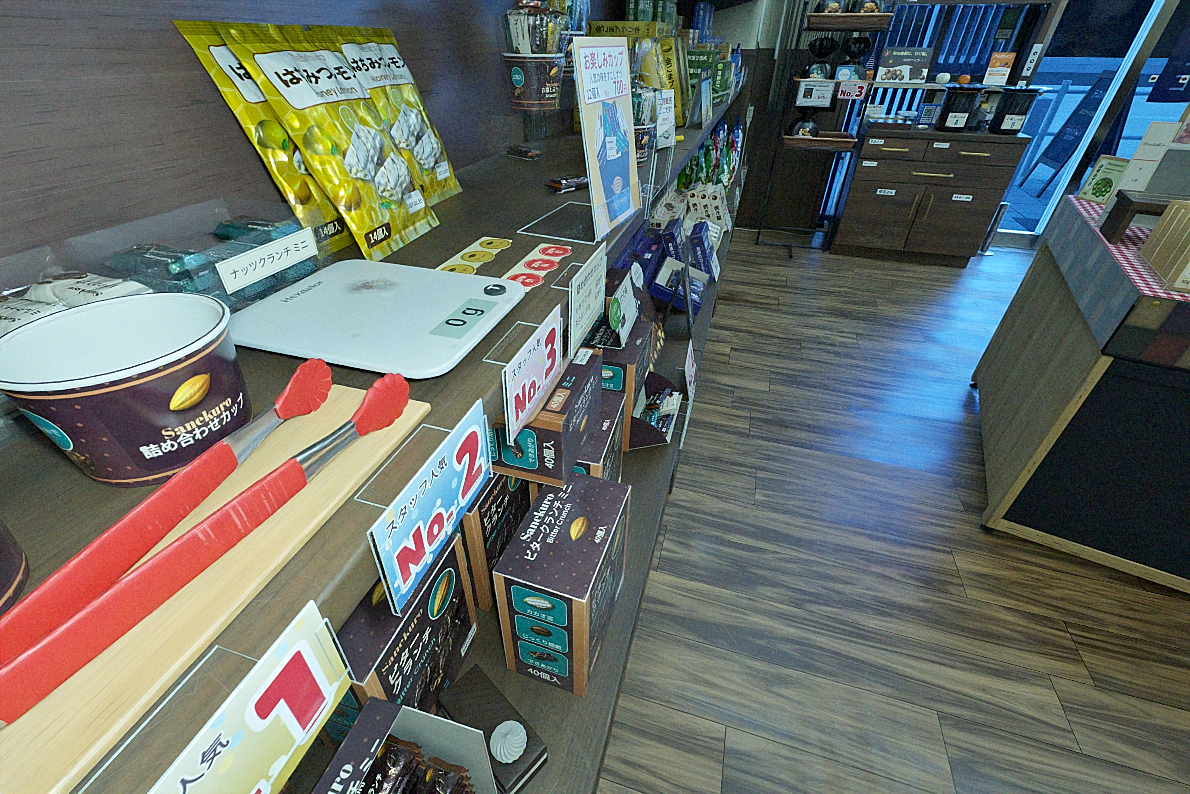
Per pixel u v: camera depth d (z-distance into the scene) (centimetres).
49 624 17.5
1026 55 280.7
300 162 48.5
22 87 34.0
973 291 274.7
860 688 105.9
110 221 39.8
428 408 30.1
